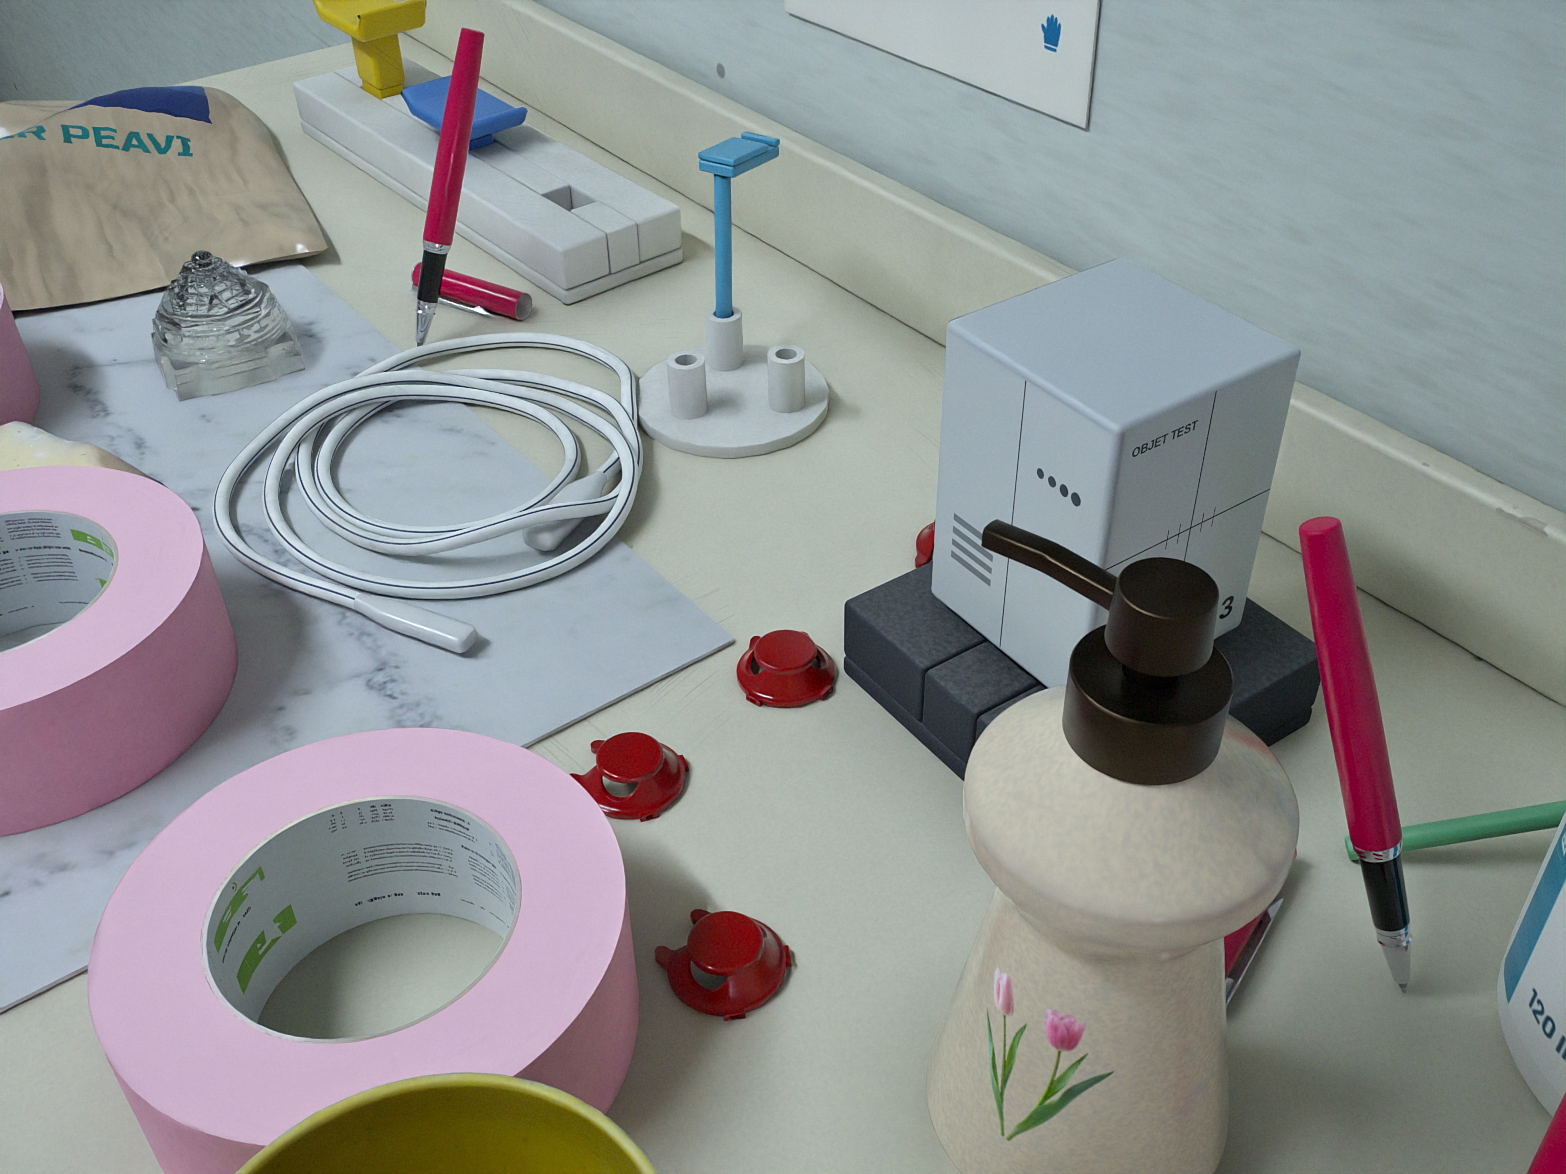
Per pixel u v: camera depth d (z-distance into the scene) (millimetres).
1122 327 432
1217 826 295
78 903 449
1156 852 292
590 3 855
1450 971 427
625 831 471
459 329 715
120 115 810
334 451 626
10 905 448
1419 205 497
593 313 725
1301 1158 384
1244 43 525
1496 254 482
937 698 478
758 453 629
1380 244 514
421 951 437
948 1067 366
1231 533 450
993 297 654
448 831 421
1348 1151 385
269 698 516
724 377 667
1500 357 495
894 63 673
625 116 838
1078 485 413
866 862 460
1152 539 426
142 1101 348
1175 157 569
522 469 621
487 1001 365
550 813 412
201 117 837
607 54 828
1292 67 514
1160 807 294
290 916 424
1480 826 446
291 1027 417
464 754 430
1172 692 291
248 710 512
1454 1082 400
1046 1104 339
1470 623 523
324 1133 317
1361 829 397
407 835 426
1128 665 285
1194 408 405
